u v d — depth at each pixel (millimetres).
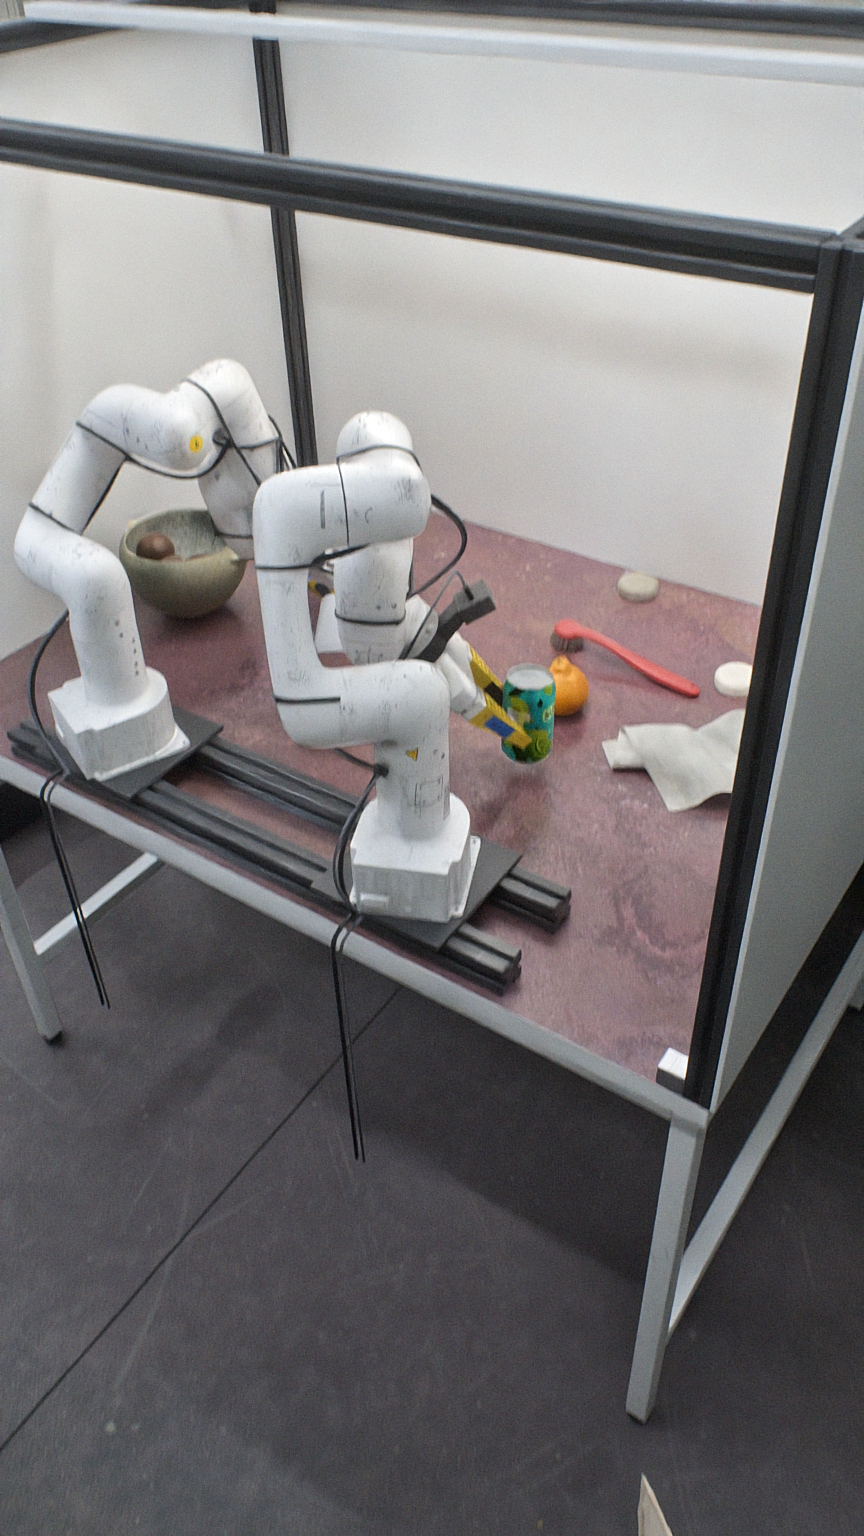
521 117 1712
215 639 1890
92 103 1666
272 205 909
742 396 1746
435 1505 1606
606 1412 1691
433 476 2158
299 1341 1781
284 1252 1891
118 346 1847
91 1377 1750
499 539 2114
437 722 1236
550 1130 2048
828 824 1170
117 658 1499
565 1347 1763
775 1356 1744
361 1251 1888
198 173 941
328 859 1433
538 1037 1294
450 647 1481
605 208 772
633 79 1597
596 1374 1732
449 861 1306
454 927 1333
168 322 1913
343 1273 1861
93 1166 2021
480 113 1744
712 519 1882
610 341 1819
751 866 989
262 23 1353
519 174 1760
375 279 2002
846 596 901
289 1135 2056
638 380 1827
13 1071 2177
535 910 1378
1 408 1711
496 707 1496
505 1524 1586
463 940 1335
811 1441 1653
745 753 930
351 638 1361
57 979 2344
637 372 1821
